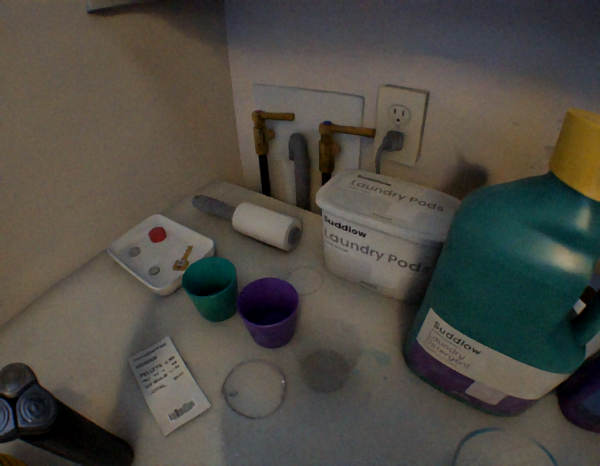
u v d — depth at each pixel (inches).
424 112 15.66
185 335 13.36
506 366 7.82
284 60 19.62
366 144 19.79
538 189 6.25
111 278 16.23
